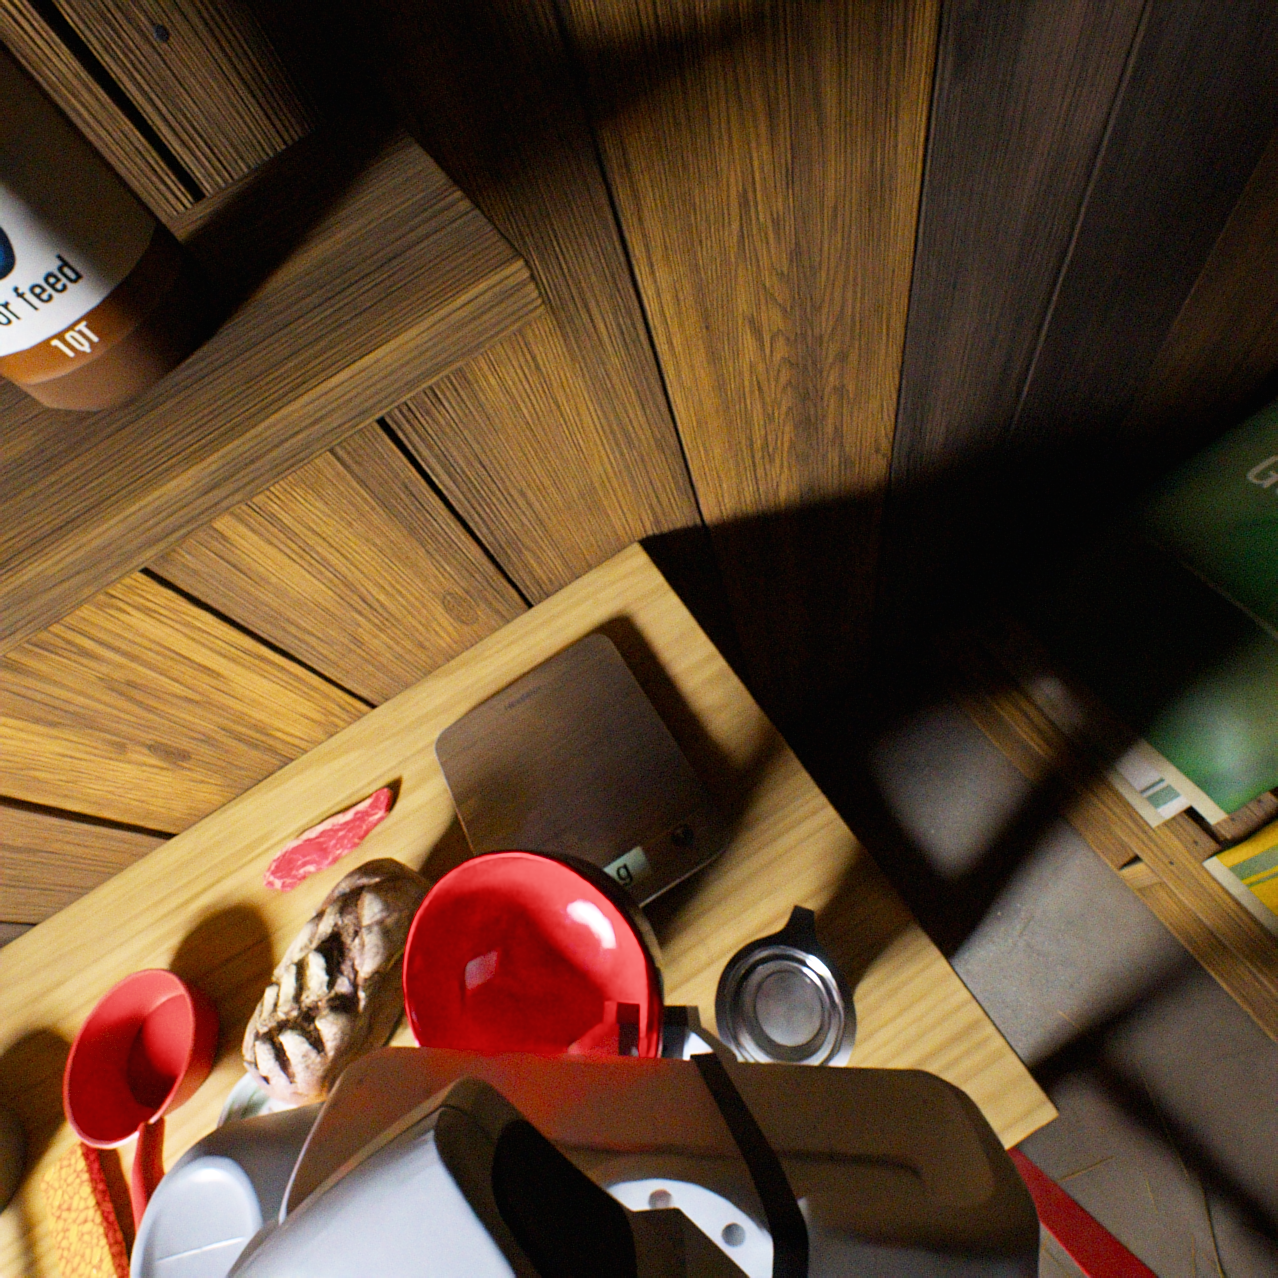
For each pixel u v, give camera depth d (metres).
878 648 1.304
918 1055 0.436
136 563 0.241
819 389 0.655
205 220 0.315
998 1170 0.169
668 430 0.600
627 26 0.361
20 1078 0.604
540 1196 0.106
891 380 0.700
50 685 0.487
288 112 0.322
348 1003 0.459
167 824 0.664
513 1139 0.109
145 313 0.241
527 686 0.623
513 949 0.306
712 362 0.564
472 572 0.609
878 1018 0.451
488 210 0.397
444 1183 0.098
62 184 0.212
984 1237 0.148
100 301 0.229
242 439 0.227
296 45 0.307
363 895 0.490
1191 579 0.893
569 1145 0.182
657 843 0.526
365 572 0.549
